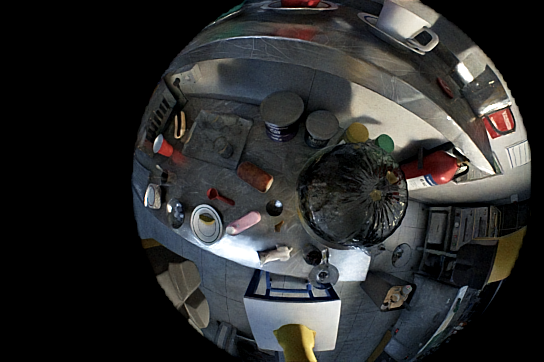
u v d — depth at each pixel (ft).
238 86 1.354
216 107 1.498
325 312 1.470
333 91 1.375
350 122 1.868
